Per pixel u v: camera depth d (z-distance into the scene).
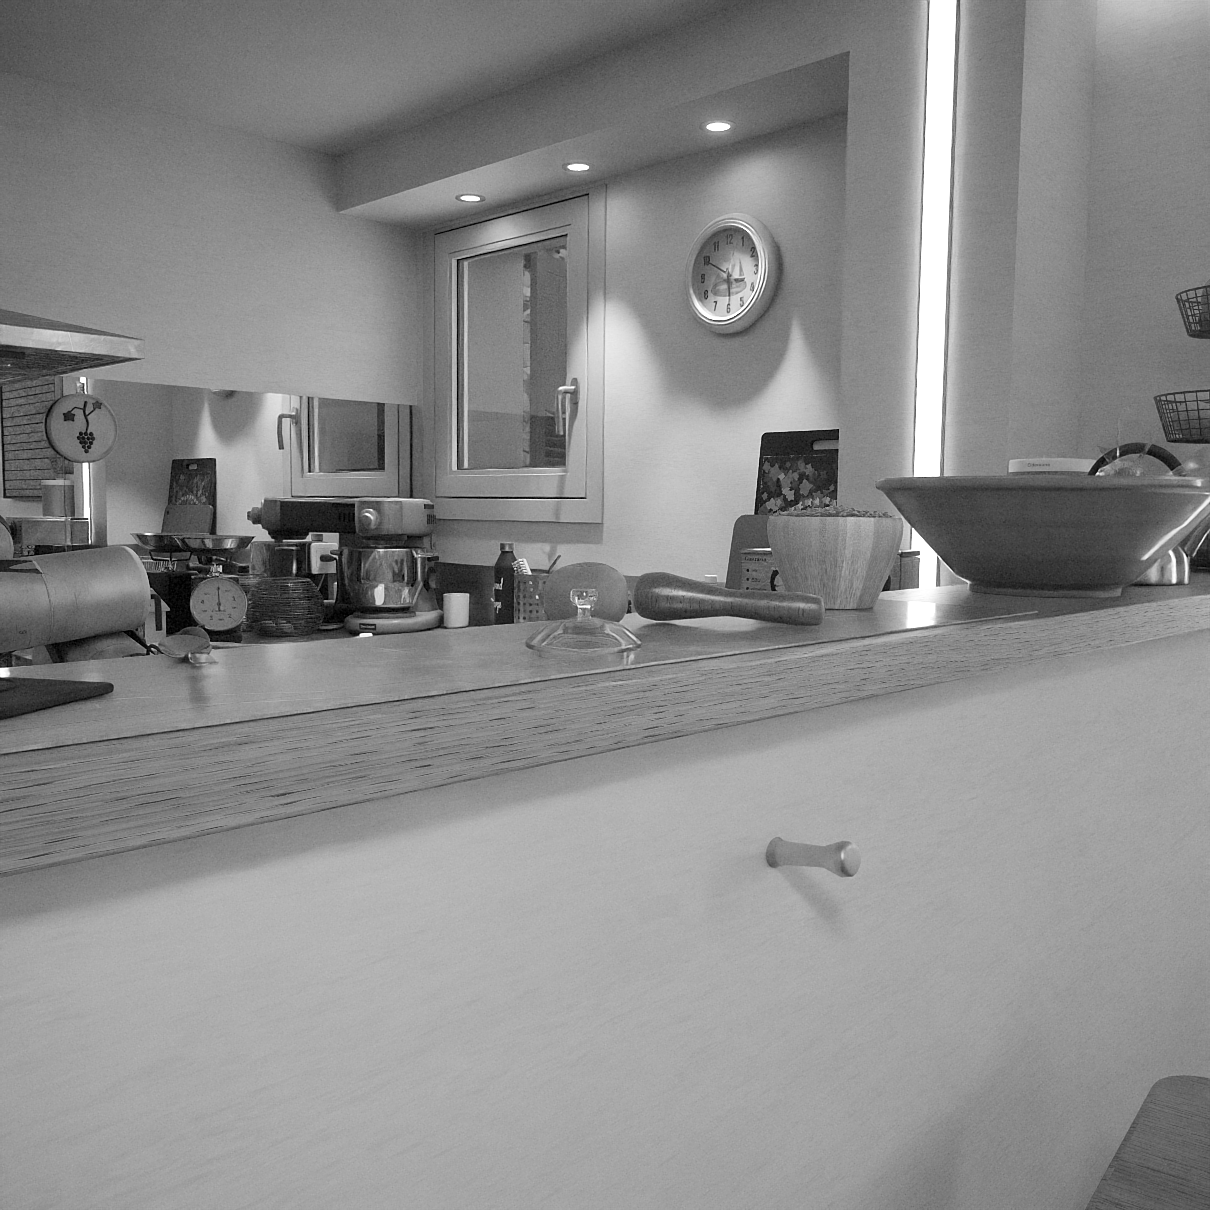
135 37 2.470
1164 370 2.007
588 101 2.575
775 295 2.582
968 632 0.902
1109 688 1.180
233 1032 0.500
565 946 0.642
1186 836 1.383
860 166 2.095
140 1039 0.470
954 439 1.993
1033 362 1.971
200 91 2.792
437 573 3.522
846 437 2.146
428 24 2.387
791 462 2.550
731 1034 0.758
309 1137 0.531
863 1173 0.892
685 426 2.790
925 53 1.993
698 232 2.729
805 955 0.814
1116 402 2.068
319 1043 0.531
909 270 2.036
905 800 0.899
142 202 2.916
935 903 0.946
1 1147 0.434
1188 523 1.178
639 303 2.876
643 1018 0.694
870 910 0.873
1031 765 1.059
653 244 2.832
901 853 0.901
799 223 2.526
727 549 2.718
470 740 0.551
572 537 3.093
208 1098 0.494
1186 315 1.793
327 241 3.297
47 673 0.605
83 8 2.327
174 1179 0.485
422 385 3.531
